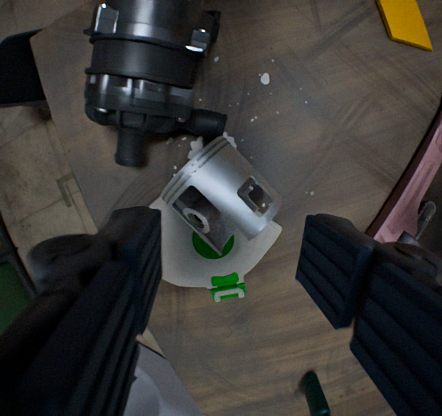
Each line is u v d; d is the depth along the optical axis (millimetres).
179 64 148
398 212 213
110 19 123
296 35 196
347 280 52
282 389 292
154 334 277
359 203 231
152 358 1244
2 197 1148
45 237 1188
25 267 1241
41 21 921
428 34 183
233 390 294
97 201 242
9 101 734
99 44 134
